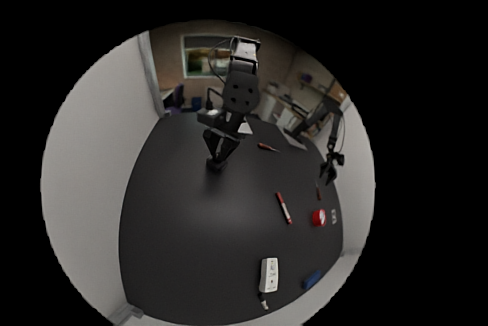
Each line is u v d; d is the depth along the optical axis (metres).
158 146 0.388
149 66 0.169
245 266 0.218
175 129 0.438
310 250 0.211
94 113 0.095
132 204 0.282
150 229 0.255
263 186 0.324
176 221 0.271
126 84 0.148
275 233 0.257
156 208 0.283
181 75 1.281
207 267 0.219
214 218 0.278
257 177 0.338
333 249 0.173
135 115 0.280
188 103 2.092
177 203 0.292
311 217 0.271
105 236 0.170
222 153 0.251
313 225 0.256
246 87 0.085
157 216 0.273
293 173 0.357
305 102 0.812
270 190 0.319
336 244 0.179
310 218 0.270
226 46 0.562
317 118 0.230
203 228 0.266
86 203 0.122
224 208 0.291
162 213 0.278
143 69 0.170
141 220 0.263
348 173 0.207
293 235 0.249
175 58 0.811
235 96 0.100
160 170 0.338
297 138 0.470
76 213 0.084
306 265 0.184
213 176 0.333
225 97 0.104
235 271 0.213
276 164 0.370
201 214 0.282
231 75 0.076
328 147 0.245
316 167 0.397
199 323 0.108
